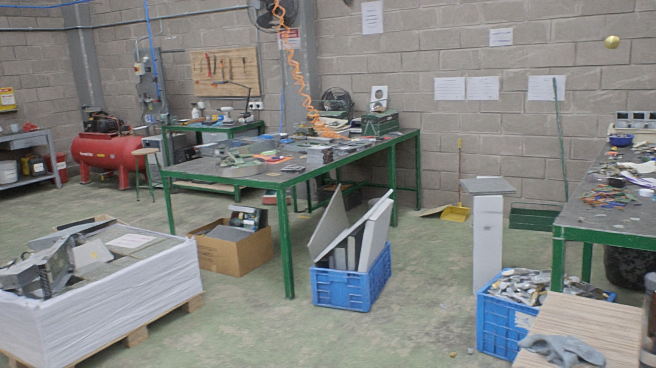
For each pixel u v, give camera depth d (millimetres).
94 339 2918
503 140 4803
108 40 7647
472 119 4918
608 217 2296
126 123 7147
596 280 3608
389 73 5274
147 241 3561
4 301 2815
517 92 4630
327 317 3343
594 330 1537
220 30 6390
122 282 3035
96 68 7895
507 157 4825
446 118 5058
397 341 3020
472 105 4884
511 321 2697
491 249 3364
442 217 5106
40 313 2643
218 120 6580
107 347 3157
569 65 4345
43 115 7673
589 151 4424
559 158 4577
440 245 4412
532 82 4536
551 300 1728
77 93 8083
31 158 7160
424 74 5070
